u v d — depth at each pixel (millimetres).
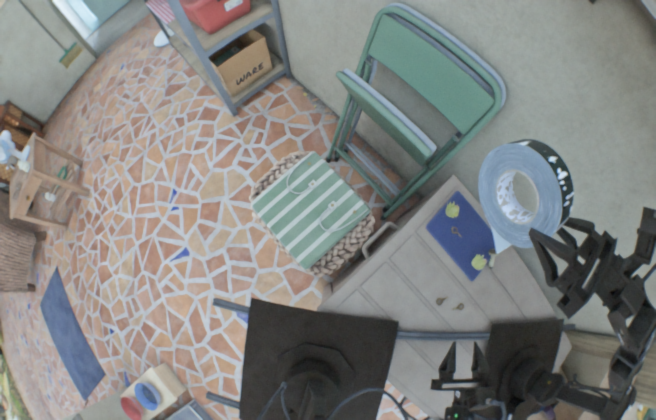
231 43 1276
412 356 565
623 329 107
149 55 1490
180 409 958
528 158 222
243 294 1129
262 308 565
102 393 920
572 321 656
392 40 561
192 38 719
